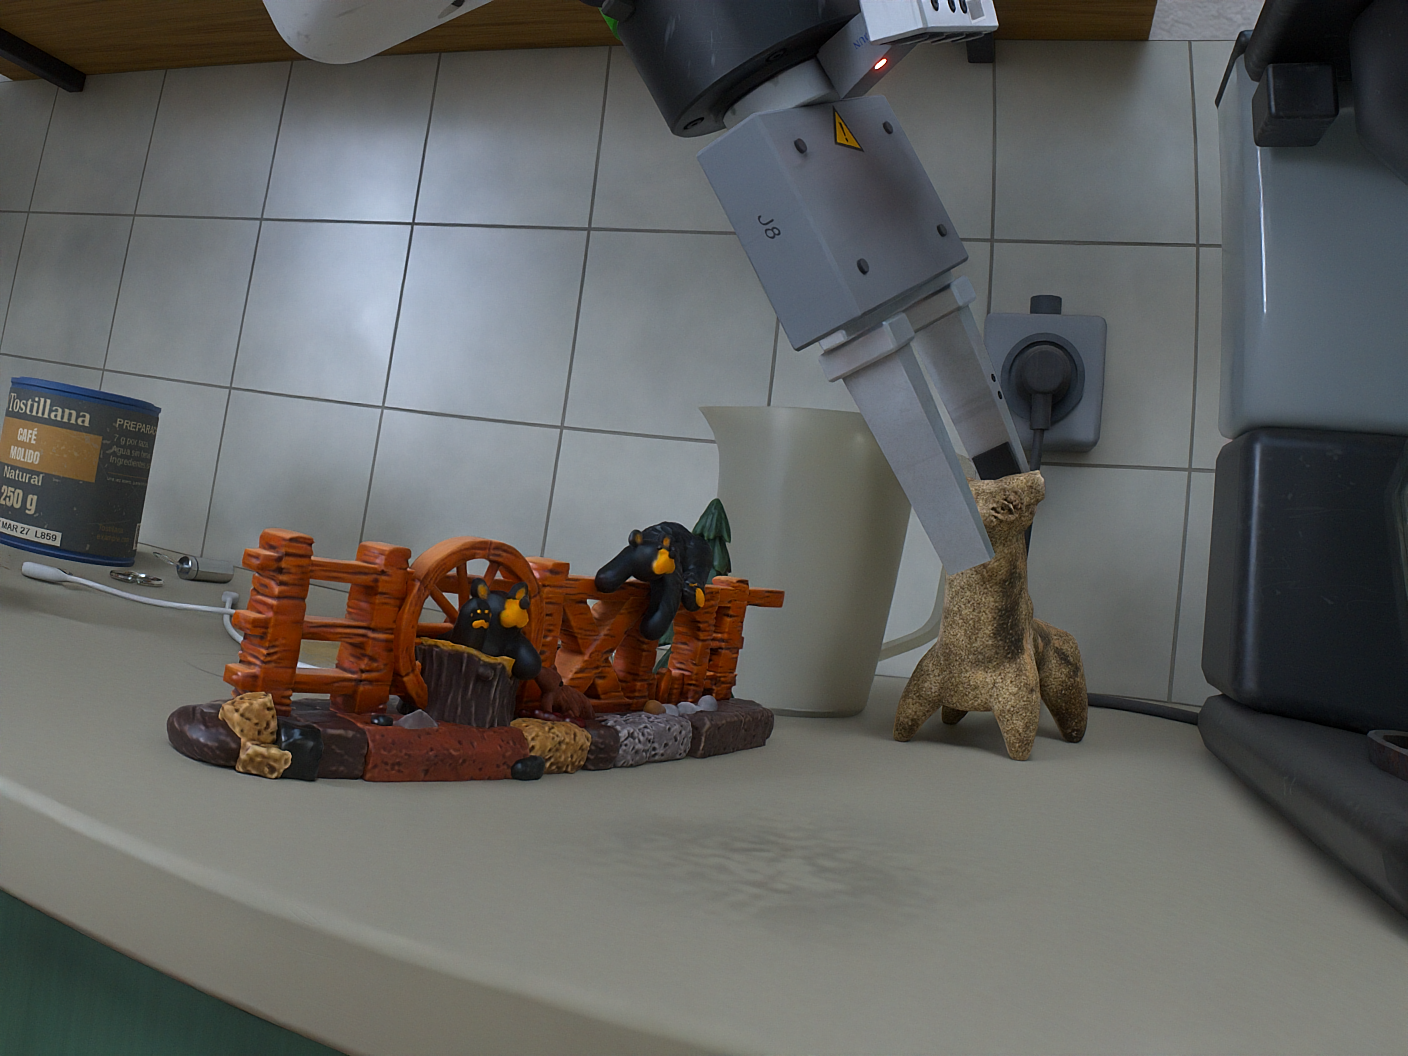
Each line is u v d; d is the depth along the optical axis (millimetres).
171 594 672
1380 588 359
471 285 907
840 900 221
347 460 917
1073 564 632
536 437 846
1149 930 211
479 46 955
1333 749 313
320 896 202
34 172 1189
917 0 378
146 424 791
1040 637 438
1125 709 535
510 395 866
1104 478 637
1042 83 725
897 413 411
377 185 975
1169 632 588
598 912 209
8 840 230
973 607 414
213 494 971
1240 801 342
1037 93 725
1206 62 665
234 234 1035
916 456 408
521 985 170
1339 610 363
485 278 903
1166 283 647
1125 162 681
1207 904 233
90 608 545
